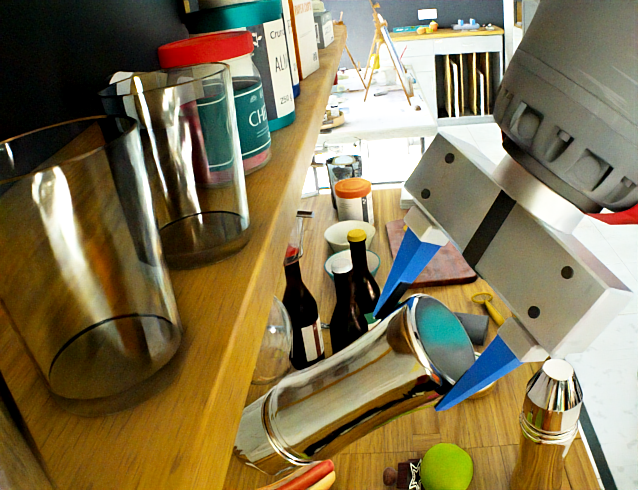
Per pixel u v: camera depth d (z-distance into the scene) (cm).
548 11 22.4
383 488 68.4
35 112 51.9
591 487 63.0
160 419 18.4
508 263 26.1
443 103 532.9
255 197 35.5
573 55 20.8
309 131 49.4
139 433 17.9
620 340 101.0
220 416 19.5
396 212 142.1
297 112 54.5
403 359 30.2
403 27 496.1
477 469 68.9
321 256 126.2
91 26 63.4
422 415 79.1
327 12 98.4
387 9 493.9
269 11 44.7
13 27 47.8
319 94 61.2
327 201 153.9
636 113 19.9
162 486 15.7
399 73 305.0
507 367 26.9
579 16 20.5
